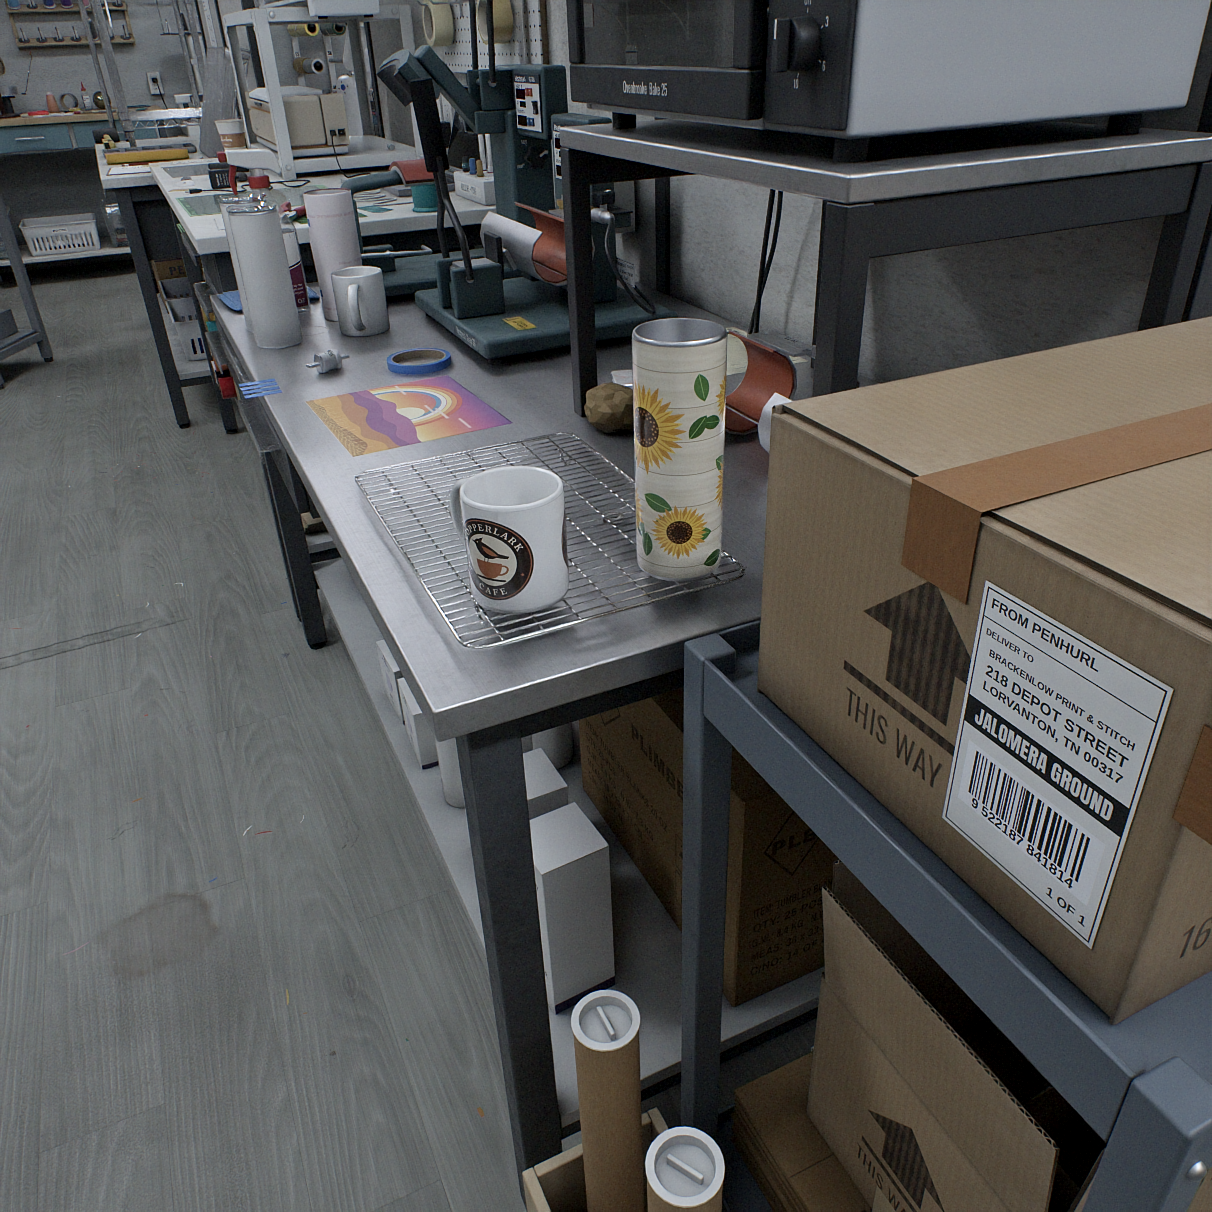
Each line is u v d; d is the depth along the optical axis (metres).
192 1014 1.423
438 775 1.560
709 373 0.735
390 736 1.651
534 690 0.737
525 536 0.747
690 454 0.762
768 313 1.526
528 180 1.847
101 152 3.911
